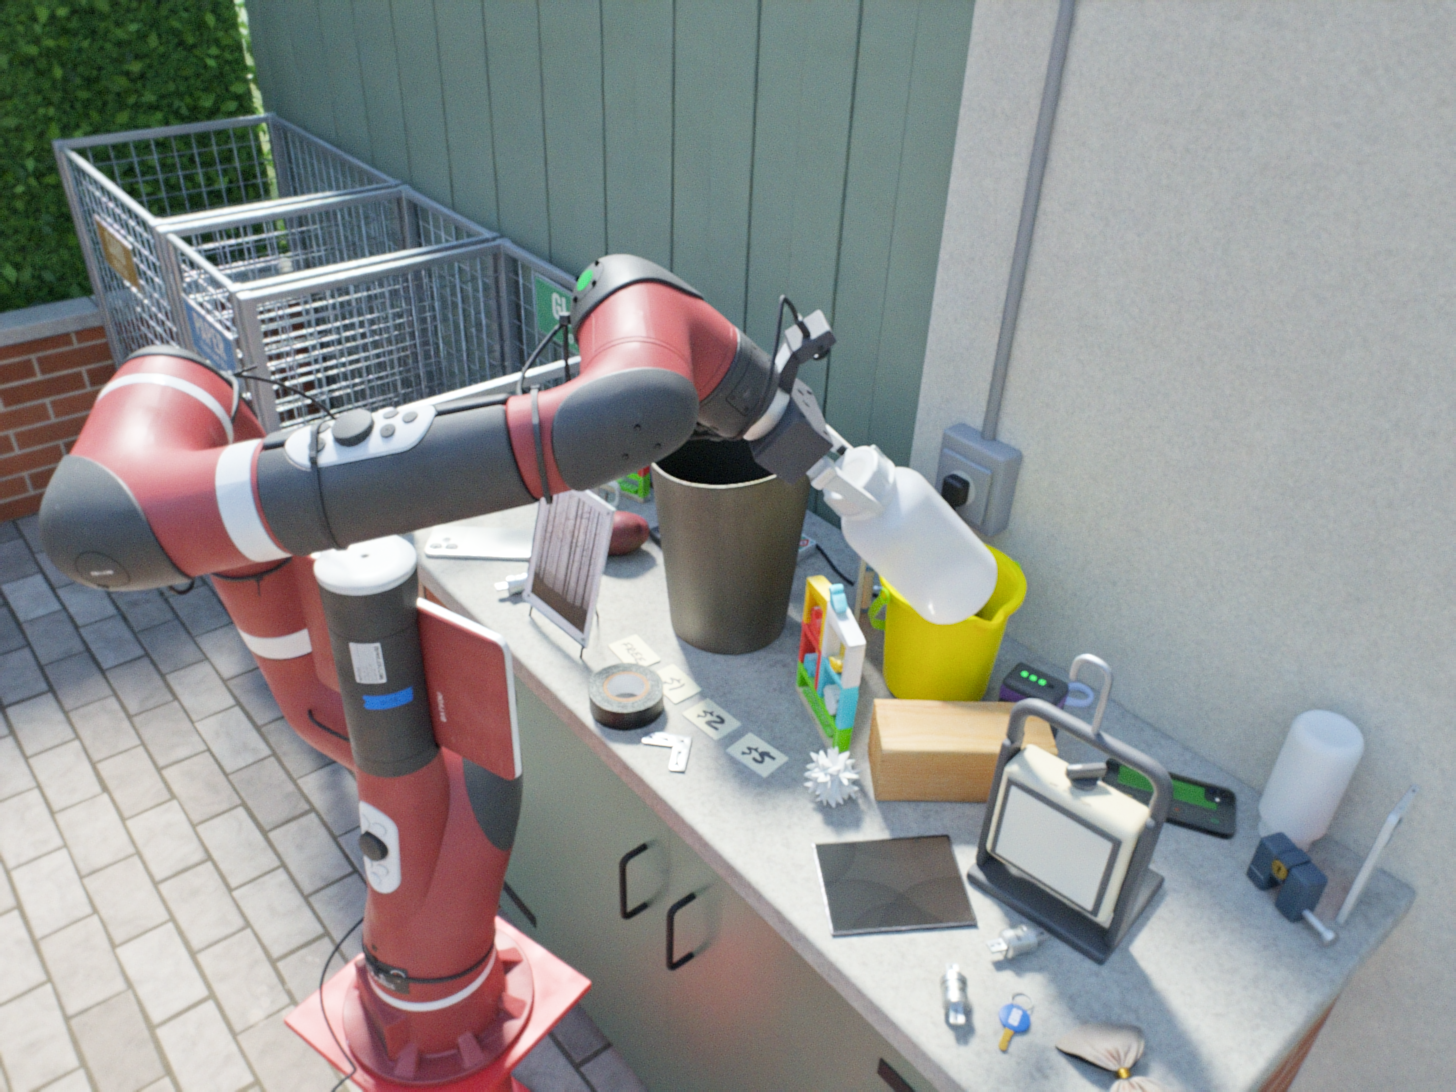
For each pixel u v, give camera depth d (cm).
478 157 239.7
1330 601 126.3
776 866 128.7
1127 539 144.4
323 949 210.0
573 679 153.8
